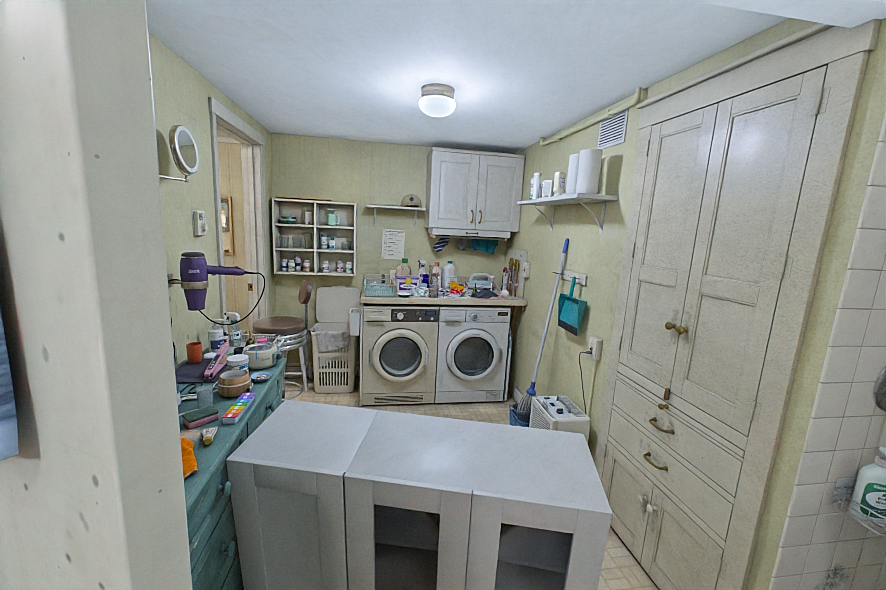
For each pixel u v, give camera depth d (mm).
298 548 1223
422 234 3515
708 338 1408
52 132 172
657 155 1676
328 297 3444
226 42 1528
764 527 1205
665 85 1661
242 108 2471
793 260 1119
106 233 181
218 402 1381
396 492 1100
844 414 1095
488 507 1069
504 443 1284
